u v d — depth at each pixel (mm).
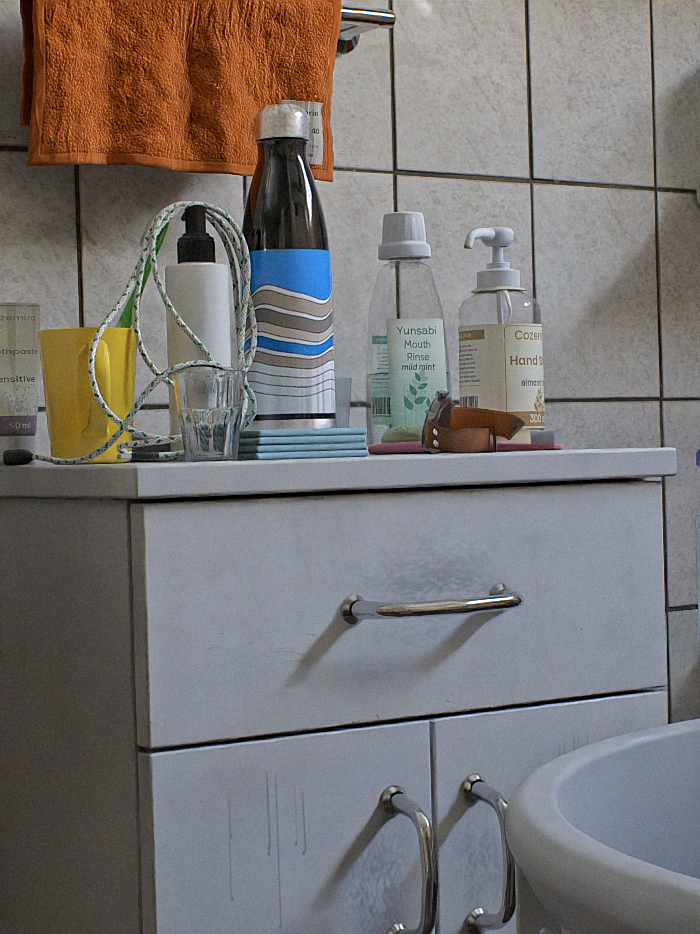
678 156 2014
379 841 1404
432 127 1843
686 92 2021
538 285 1912
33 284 1619
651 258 1993
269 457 1387
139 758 1315
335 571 1385
